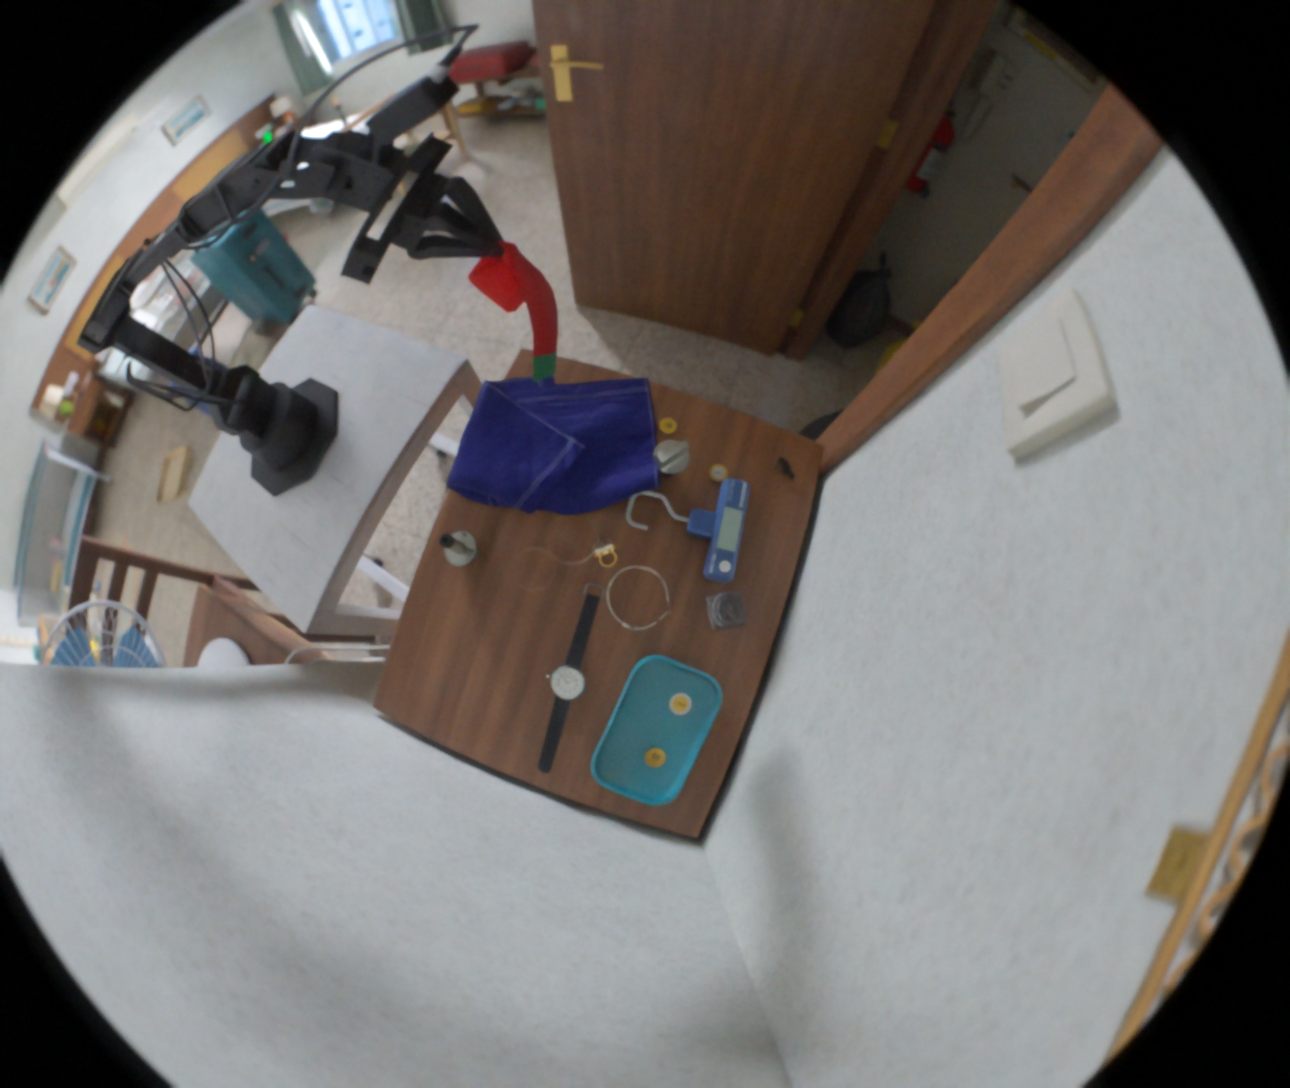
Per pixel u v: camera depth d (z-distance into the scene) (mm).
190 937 65
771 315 1227
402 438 549
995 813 119
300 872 171
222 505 539
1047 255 116
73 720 96
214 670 331
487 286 299
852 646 325
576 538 512
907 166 524
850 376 1446
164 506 1387
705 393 1425
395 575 1333
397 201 1654
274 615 778
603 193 909
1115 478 96
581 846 380
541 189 1624
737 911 297
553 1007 155
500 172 1666
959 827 136
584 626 494
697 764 474
